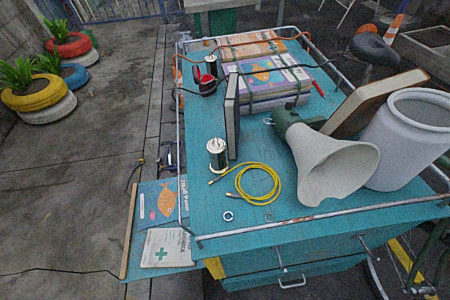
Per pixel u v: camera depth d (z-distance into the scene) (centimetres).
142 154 194.2
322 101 78.4
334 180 54.9
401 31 271.6
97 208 162.4
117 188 172.6
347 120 51.5
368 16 345.0
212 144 55.2
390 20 284.1
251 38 95.6
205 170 62.6
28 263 141.2
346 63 264.6
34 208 166.8
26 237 152.5
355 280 120.9
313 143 49.1
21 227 157.6
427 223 79.9
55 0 354.1
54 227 155.4
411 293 89.4
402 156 43.8
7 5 257.4
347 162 52.8
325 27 334.6
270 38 92.1
